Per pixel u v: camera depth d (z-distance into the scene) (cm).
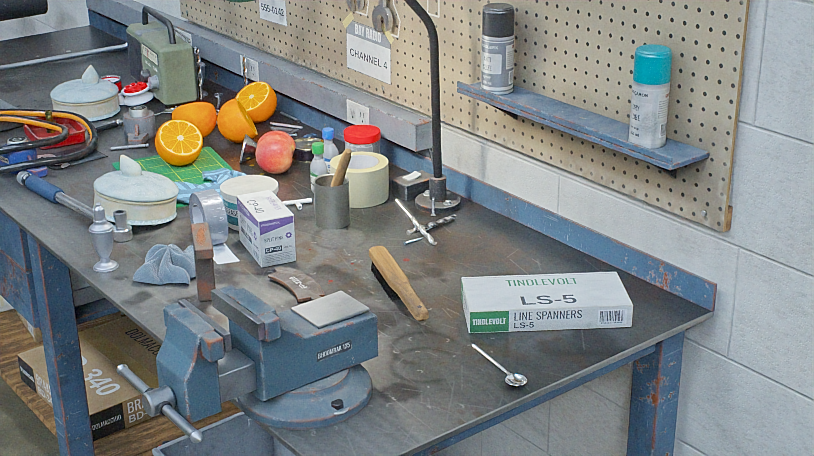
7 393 346.8
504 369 180.0
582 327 192.4
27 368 303.9
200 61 302.0
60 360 255.5
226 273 212.1
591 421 233.1
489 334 191.2
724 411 204.5
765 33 178.3
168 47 289.8
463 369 181.5
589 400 231.9
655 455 205.9
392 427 167.4
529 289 196.5
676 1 187.4
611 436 229.5
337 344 171.0
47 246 223.6
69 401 260.1
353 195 237.2
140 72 299.5
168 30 291.0
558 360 183.6
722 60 183.3
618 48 199.7
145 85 298.5
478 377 179.3
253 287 207.0
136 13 336.5
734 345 198.9
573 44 207.7
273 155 250.9
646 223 207.7
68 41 353.7
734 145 186.4
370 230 228.3
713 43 183.8
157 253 210.9
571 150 215.0
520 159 229.8
